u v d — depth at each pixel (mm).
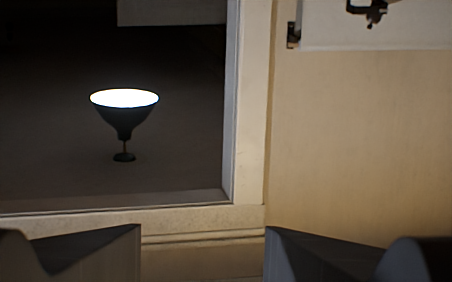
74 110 5346
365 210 3120
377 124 3030
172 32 7927
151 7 5880
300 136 2972
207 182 4207
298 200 3042
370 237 3159
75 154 4543
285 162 2987
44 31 7811
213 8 5997
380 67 2968
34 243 113
